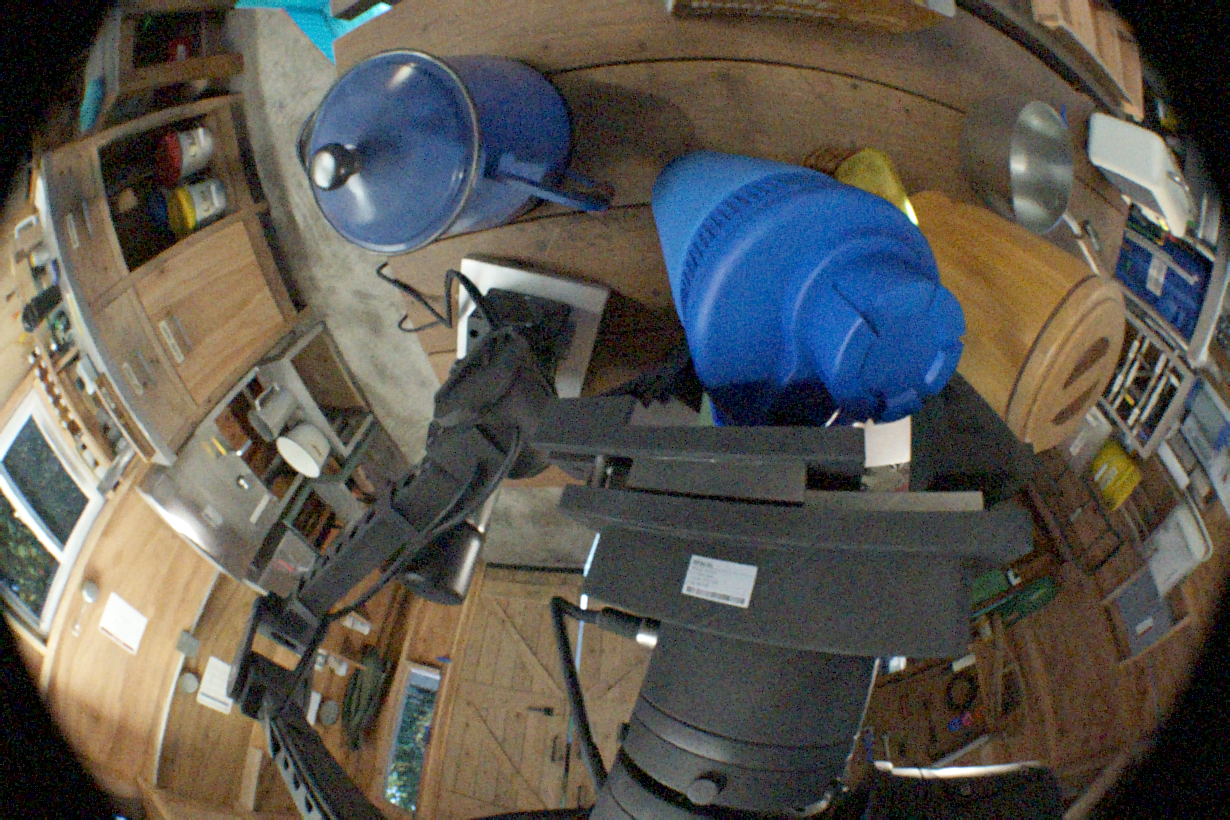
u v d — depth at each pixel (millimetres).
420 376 1412
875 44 164
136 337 405
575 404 105
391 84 105
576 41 208
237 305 812
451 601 288
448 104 121
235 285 790
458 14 181
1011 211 175
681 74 225
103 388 299
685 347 389
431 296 379
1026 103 95
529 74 189
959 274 193
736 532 63
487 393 218
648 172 288
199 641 648
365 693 1487
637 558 73
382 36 182
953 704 1010
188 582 753
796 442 66
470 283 272
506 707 1680
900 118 208
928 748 902
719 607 59
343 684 1456
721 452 74
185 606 689
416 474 252
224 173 626
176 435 570
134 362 405
